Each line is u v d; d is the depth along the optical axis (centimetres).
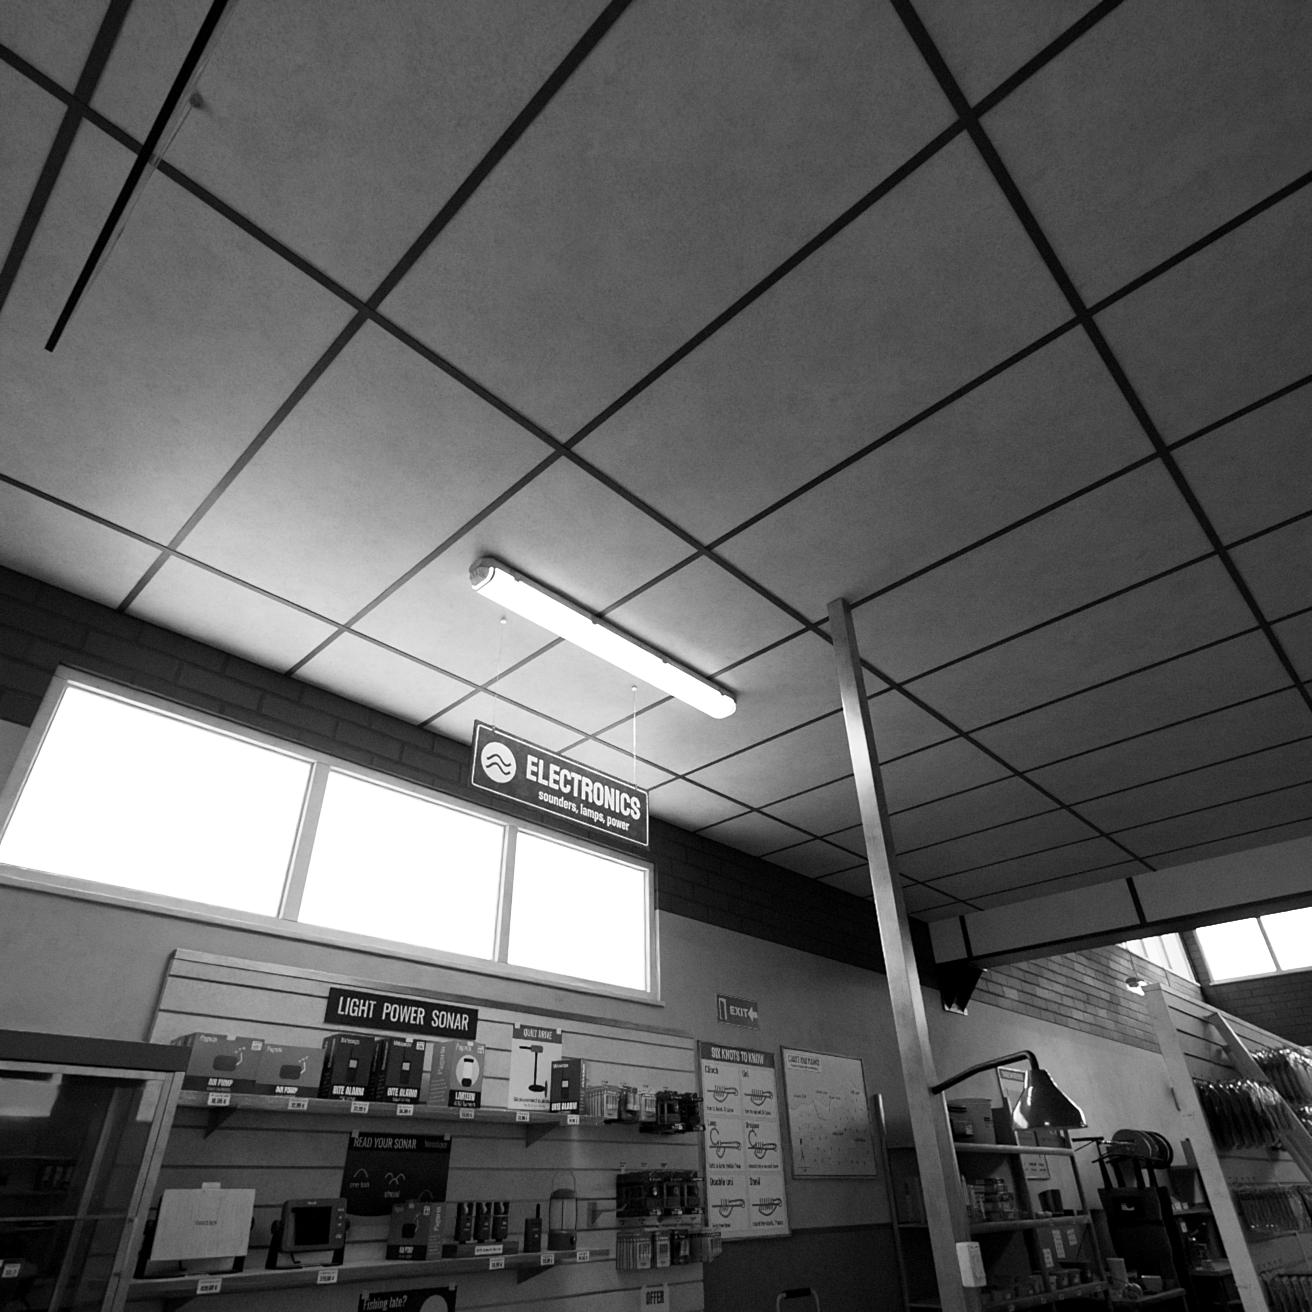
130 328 195.3
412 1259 256.7
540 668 323.4
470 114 158.3
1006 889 572.2
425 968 318.5
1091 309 195.6
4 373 205.1
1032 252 183.7
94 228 175.3
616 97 156.3
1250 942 1159.6
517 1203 305.4
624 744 378.8
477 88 154.6
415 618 294.2
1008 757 397.8
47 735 261.0
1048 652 320.7
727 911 466.3
